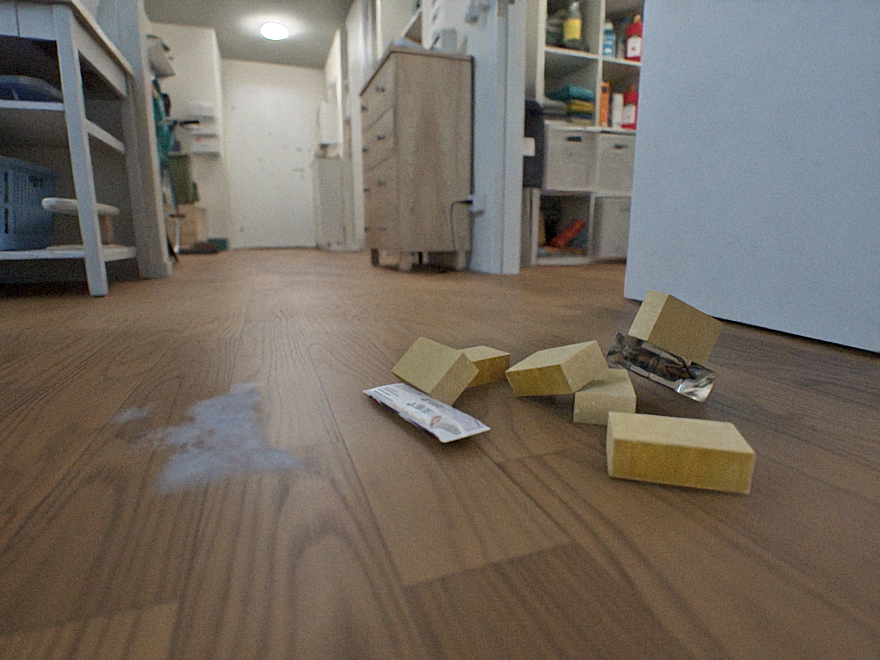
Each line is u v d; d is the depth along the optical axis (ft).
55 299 4.012
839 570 0.732
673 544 0.807
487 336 2.491
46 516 0.881
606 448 1.156
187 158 14.422
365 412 1.424
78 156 3.868
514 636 0.622
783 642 0.602
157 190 5.977
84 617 0.644
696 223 3.031
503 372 1.753
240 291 4.526
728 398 1.534
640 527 0.856
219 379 1.749
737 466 0.948
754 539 0.816
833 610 0.652
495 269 6.525
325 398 1.547
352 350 2.192
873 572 0.725
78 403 1.491
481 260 6.803
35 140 4.905
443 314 3.183
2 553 0.772
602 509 0.915
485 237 6.713
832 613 0.647
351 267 7.861
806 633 0.615
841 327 2.155
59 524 0.857
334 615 0.657
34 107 3.698
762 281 2.567
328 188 17.802
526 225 7.800
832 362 1.964
